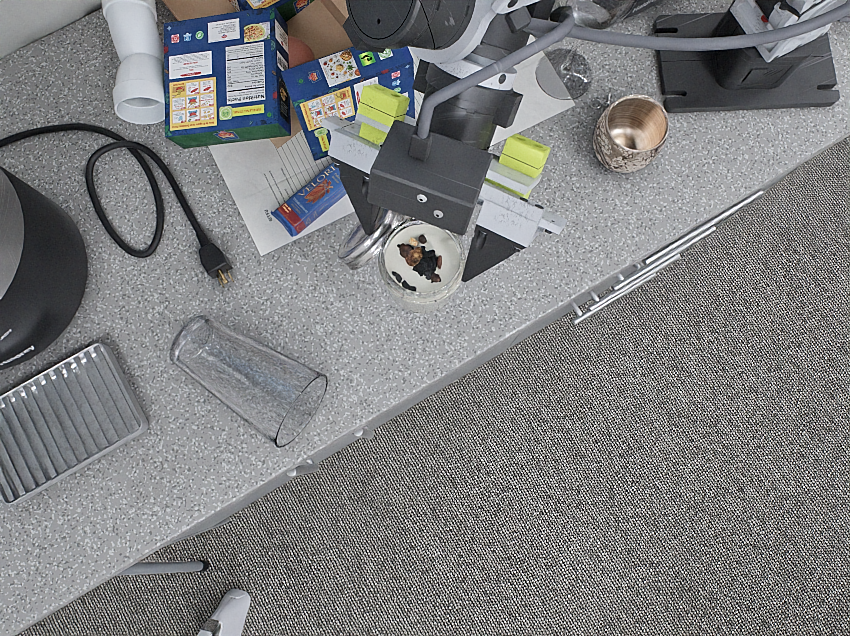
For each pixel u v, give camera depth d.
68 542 0.667
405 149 0.383
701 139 0.760
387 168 0.374
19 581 0.660
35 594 0.657
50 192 0.744
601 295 1.659
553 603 1.510
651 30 0.789
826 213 1.705
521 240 0.457
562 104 0.768
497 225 0.459
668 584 1.519
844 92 0.773
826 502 1.557
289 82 0.629
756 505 1.556
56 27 0.800
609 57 0.781
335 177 0.723
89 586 0.660
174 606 1.506
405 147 0.383
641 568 1.526
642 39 0.349
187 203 0.735
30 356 0.692
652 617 1.504
